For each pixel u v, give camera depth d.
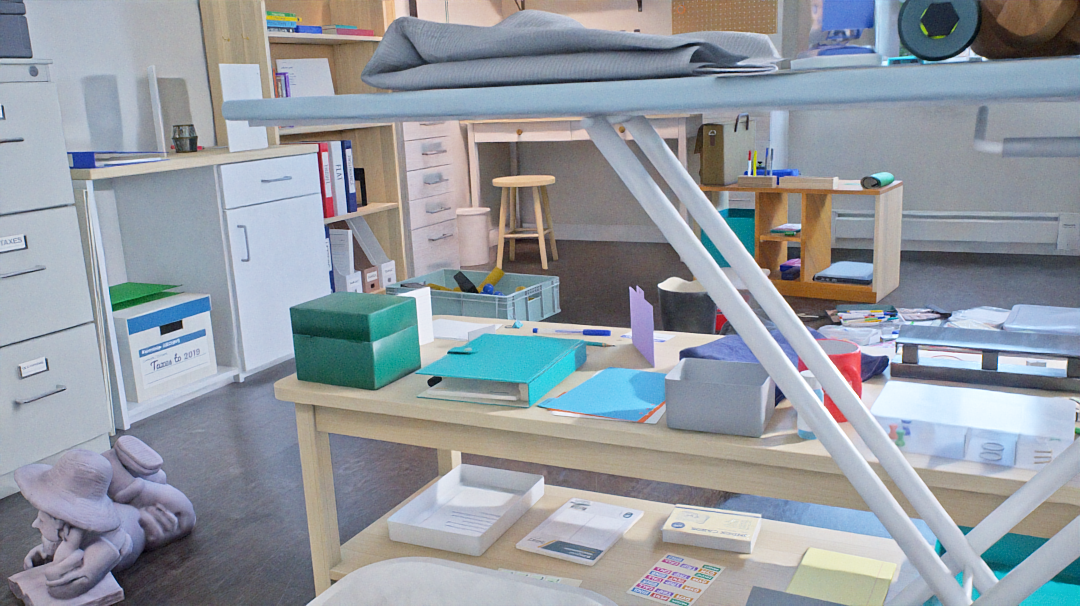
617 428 1.243
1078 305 3.540
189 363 2.896
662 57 0.712
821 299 3.823
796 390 0.812
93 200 2.523
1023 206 4.521
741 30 4.889
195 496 2.186
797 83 0.637
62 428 2.340
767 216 4.003
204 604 1.713
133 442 1.933
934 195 4.683
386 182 4.132
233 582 1.787
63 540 1.706
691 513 1.665
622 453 1.284
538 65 0.756
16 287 2.208
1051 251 4.502
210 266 3.001
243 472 2.315
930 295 3.805
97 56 3.061
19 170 2.198
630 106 0.694
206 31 3.432
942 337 1.395
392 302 1.492
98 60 3.065
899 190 3.860
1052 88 0.573
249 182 3.015
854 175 4.828
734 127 4.008
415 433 1.434
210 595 1.743
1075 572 1.442
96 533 1.756
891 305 3.529
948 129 4.588
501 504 1.785
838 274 3.842
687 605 1.416
